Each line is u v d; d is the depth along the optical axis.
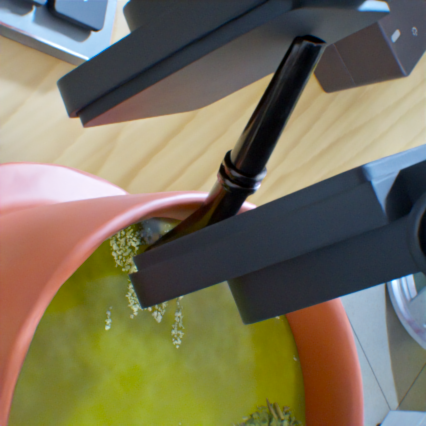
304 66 0.110
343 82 0.302
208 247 0.104
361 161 0.324
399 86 0.349
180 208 0.129
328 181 0.094
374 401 1.848
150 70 0.105
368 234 0.100
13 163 0.160
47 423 0.122
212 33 0.099
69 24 0.220
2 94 0.214
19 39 0.214
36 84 0.222
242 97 0.279
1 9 0.205
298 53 0.109
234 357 0.151
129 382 0.134
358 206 0.091
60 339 0.126
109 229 0.117
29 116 0.220
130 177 0.243
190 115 0.262
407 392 1.945
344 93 0.320
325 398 0.159
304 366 0.162
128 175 0.242
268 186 0.285
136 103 0.113
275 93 0.113
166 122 0.254
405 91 0.352
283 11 0.093
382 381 1.875
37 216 0.134
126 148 0.243
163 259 0.110
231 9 0.095
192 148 0.261
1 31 0.210
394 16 0.283
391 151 0.340
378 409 1.857
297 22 0.100
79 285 0.129
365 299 1.849
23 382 0.120
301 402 0.163
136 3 0.113
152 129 0.250
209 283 0.105
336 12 0.103
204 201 0.128
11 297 0.112
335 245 0.103
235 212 0.126
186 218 0.131
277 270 0.108
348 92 0.322
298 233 0.096
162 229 0.141
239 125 0.277
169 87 0.111
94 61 0.108
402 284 1.881
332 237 0.094
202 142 0.264
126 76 0.106
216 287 0.150
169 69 0.103
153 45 0.102
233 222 0.102
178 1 0.109
